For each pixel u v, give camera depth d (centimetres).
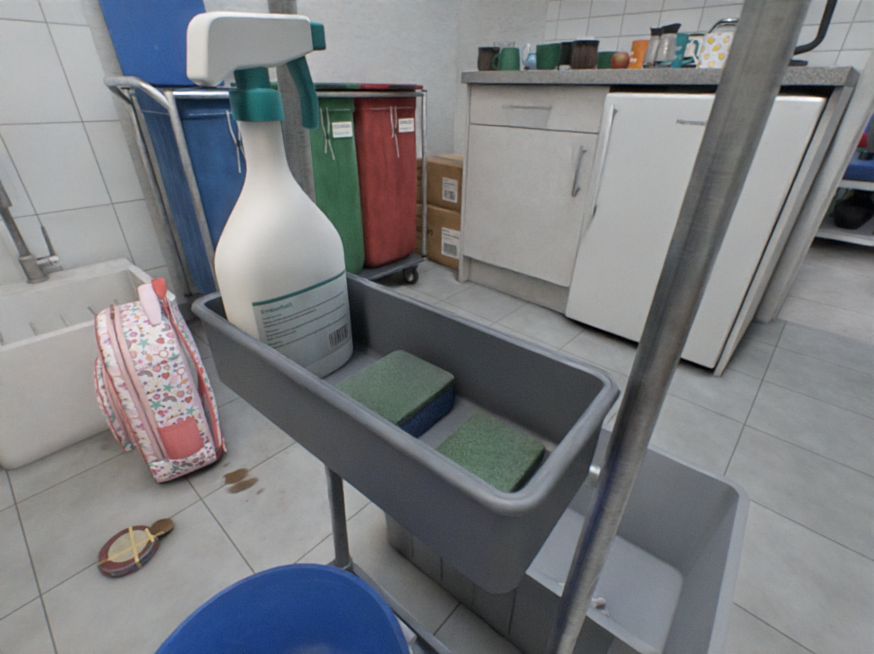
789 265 167.5
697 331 141.1
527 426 32.3
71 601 80.3
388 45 200.4
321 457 29.7
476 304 192.0
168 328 92.9
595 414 23.5
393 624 41.1
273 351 28.7
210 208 128.2
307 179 40.1
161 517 96.1
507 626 72.1
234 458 111.4
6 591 81.8
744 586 84.2
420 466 21.7
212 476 106.3
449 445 29.8
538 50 145.8
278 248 30.6
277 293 31.6
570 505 98.2
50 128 126.1
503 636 76.0
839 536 93.9
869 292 208.5
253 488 103.2
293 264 31.8
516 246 182.2
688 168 126.3
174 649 40.0
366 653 47.9
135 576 84.5
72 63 124.8
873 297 203.4
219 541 91.2
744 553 90.2
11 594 81.3
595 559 32.3
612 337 167.9
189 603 80.3
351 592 45.3
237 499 100.5
